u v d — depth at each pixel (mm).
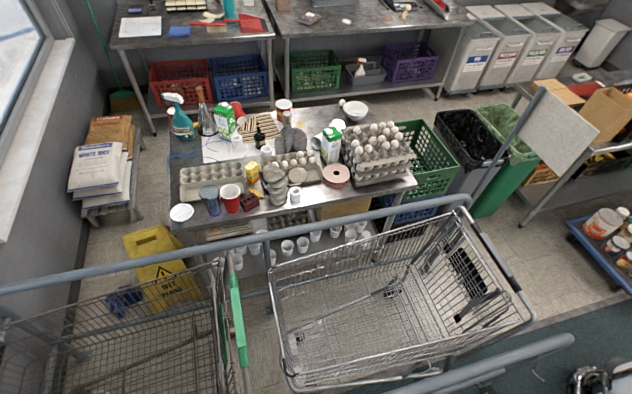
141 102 2844
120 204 2374
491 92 4023
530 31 3494
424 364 2012
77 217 2319
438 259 2489
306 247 2120
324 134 1675
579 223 2530
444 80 3610
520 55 3661
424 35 3979
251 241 1475
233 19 2699
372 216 1606
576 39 3669
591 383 1812
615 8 4339
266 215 1573
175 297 2088
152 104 3060
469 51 3361
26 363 1585
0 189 1677
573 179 2788
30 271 1732
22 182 1716
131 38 2507
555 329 2206
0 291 1259
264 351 2002
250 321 2110
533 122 1351
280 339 1235
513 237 2664
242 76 3025
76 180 2126
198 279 2265
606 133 1999
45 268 1861
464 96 3928
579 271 2503
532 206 2572
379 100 3760
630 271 2255
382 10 3152
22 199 1774
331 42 3716
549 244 2643
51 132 2184
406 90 3928
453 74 3618
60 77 2330
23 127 1974
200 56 3430
